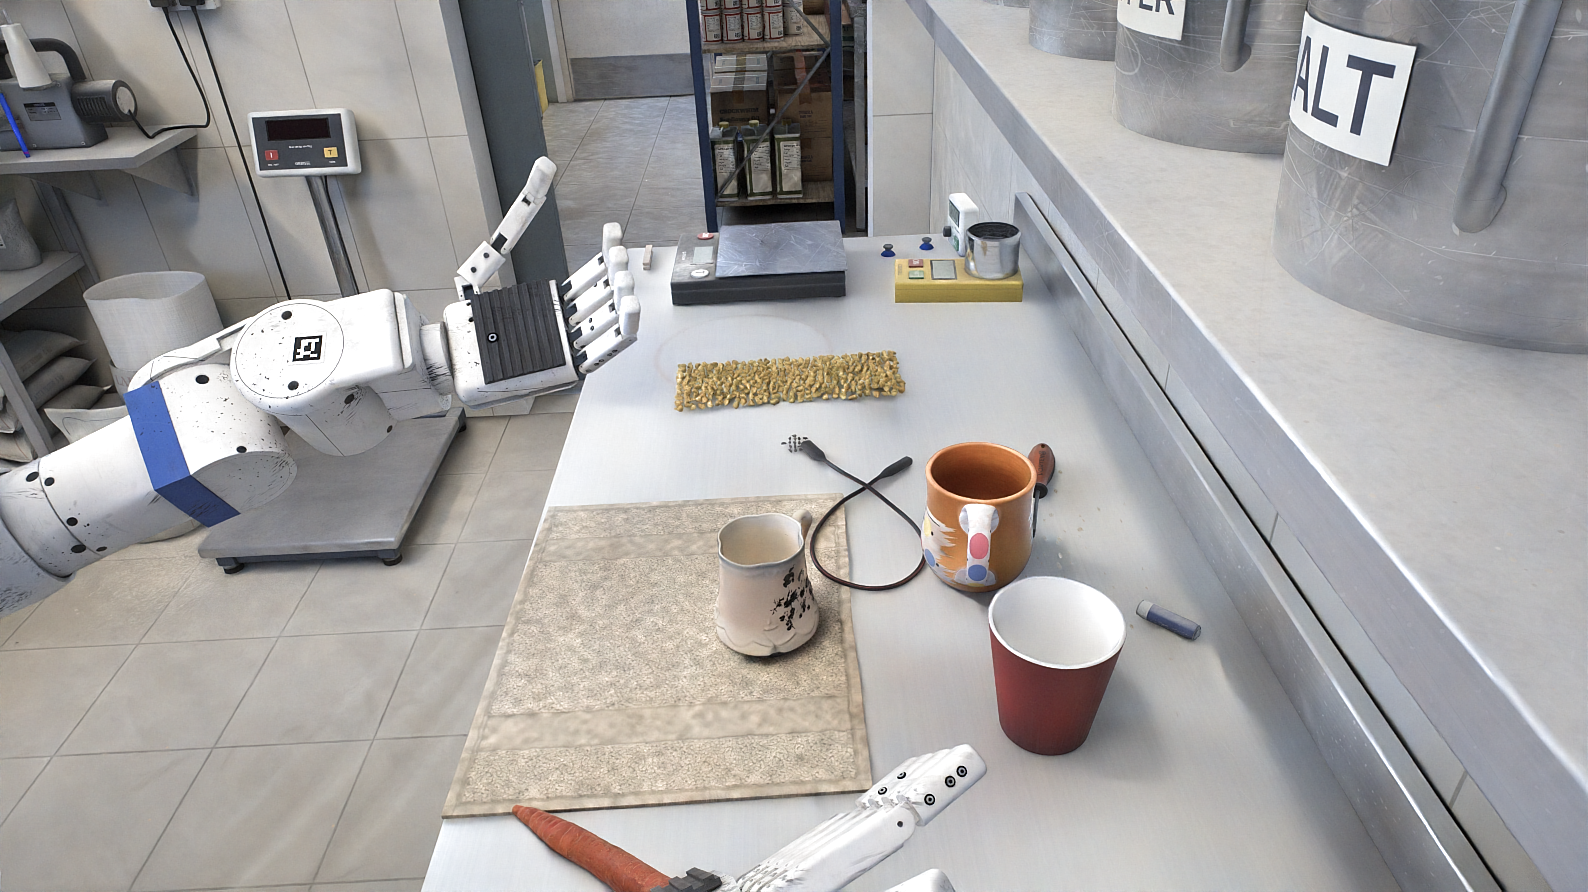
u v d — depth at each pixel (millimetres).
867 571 877
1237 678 755
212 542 2279
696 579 871
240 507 706
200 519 692
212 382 677
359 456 2568
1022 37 725
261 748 1877
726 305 1364
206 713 1957
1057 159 482
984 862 632
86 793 1804
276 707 1963
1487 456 254
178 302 2424
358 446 724
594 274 717
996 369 1180
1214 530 851
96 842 1715
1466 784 573
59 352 2620
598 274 716
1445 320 307
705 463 1033
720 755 708
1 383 2321
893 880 624
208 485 666
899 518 941
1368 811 635
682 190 4575
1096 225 426
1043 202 1452
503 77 2558
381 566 2326
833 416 1103
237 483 682
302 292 2675
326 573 2312
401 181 2525
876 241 1542
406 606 2203
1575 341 295
